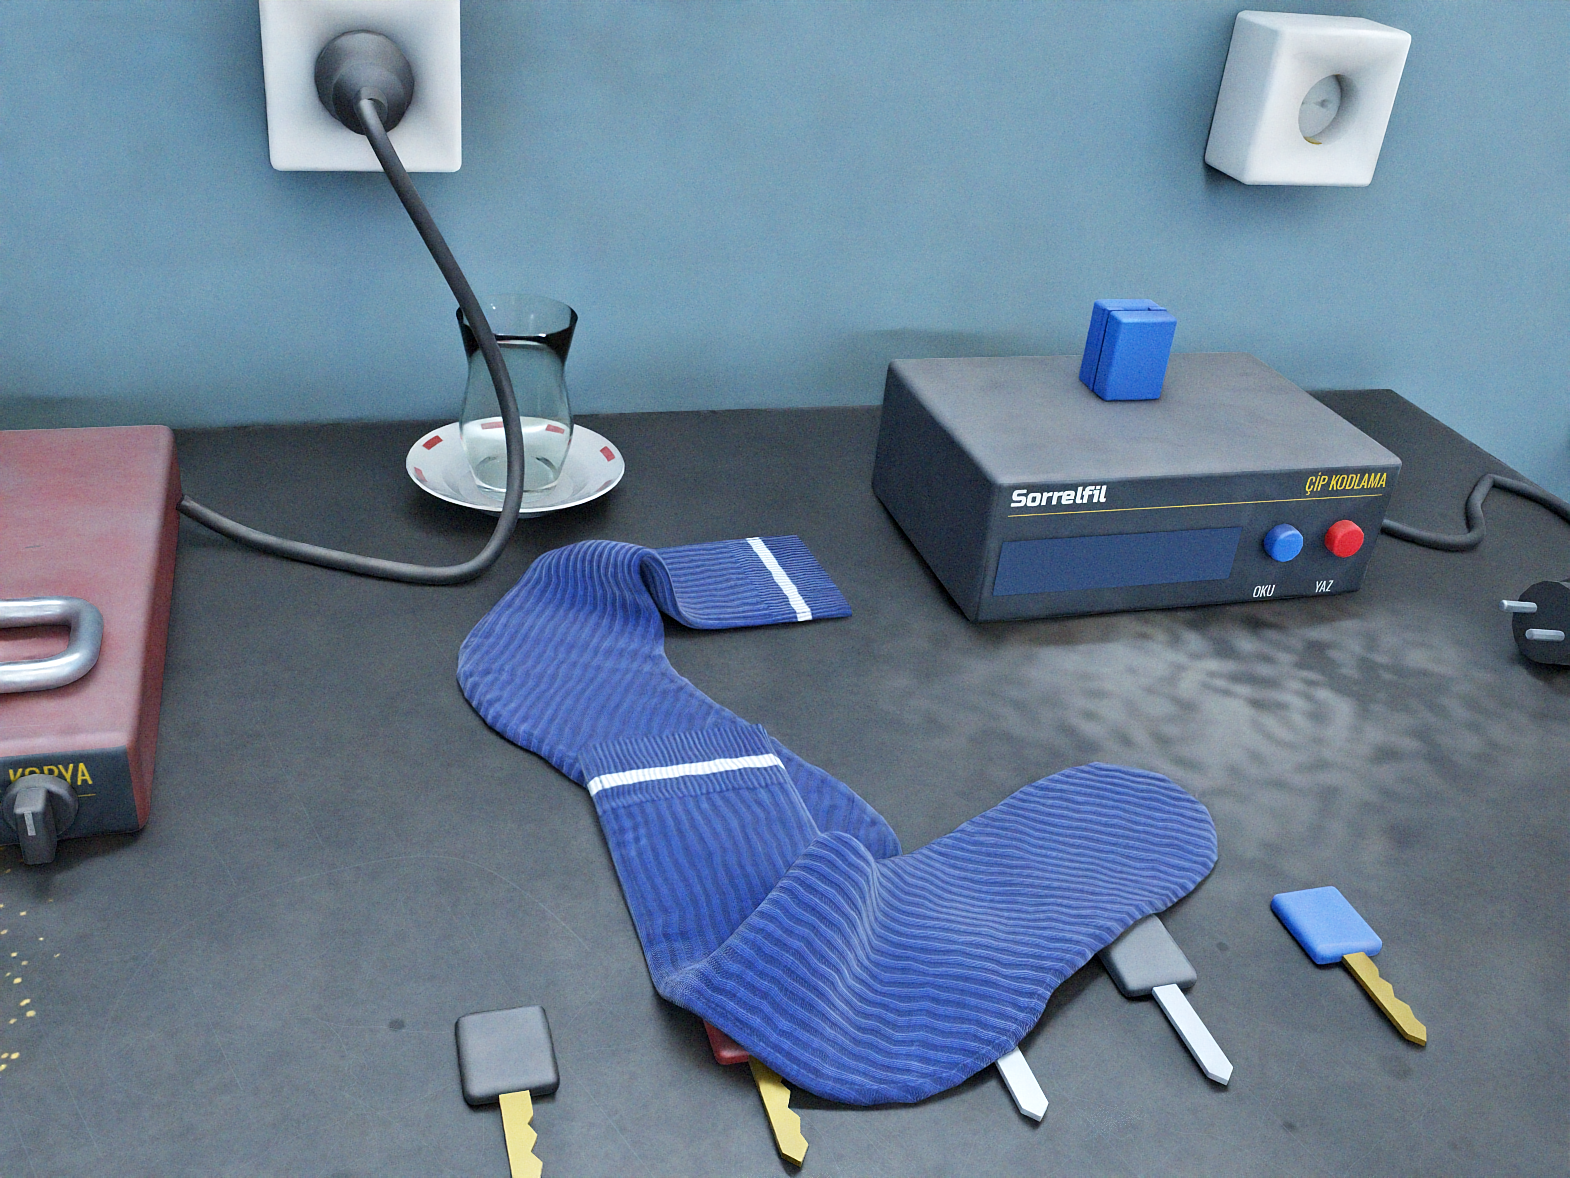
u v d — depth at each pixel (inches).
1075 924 18.37
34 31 25.19
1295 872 20.39
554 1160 15.25
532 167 28.83
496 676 22.34
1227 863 20.42
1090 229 33.03
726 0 28.26
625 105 28.73
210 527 25.07
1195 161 32.90
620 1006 17.16
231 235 27.87
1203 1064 16.98
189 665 22.18
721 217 30.45
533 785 20.50
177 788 19.73
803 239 31.21
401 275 29.18
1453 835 21.43
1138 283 34.10
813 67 29.40
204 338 28.70
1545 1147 16.55
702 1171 15.30
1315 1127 16.53
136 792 18.52
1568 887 20.63
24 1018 16.15
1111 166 32.38
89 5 25.24
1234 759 22.59
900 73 29.96
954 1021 16.93
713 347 31.89
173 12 25.67
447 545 26.01
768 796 20.18
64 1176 14.51
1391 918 19.73
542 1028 16.42
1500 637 26.67
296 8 24.56
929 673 23.89
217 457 28.09
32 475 23.56
